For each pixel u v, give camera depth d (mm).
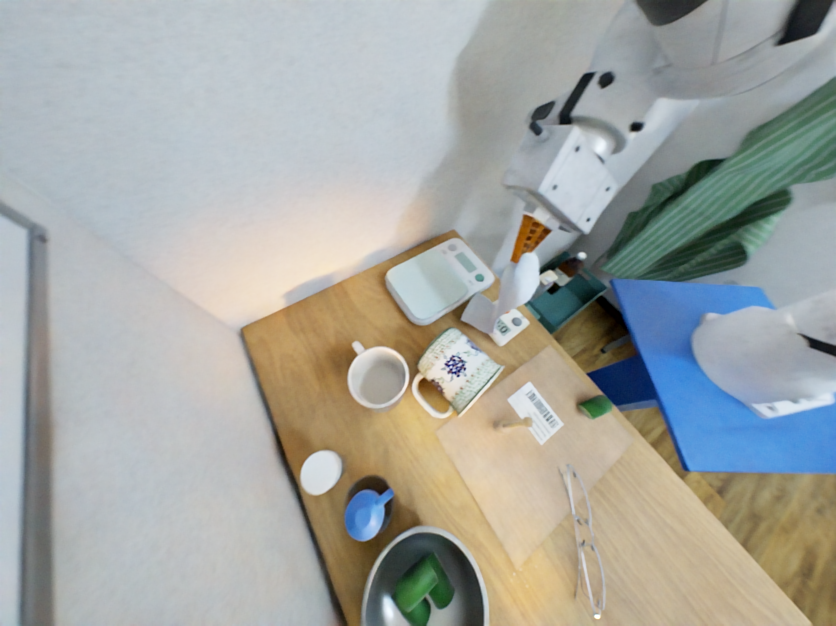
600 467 393
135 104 200
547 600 323
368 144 332
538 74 400
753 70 230
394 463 380
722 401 458
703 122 894
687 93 279
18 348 135
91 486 143
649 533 362
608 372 727
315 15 217
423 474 376
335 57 246
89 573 125
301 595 265
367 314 491
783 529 1072
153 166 233
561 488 377
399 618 304
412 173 410
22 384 129
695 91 267
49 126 185
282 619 225
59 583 114
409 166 396
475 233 698
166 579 155
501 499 365
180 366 266
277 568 251
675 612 326
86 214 232
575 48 402
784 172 784
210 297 376
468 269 531
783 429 442
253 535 243
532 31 339
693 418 440
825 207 770
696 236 992
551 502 368
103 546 135
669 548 356
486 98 380
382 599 308
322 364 441
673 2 202
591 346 1407
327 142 301
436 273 512
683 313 542
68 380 159
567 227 373
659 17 219
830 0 185
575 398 440
